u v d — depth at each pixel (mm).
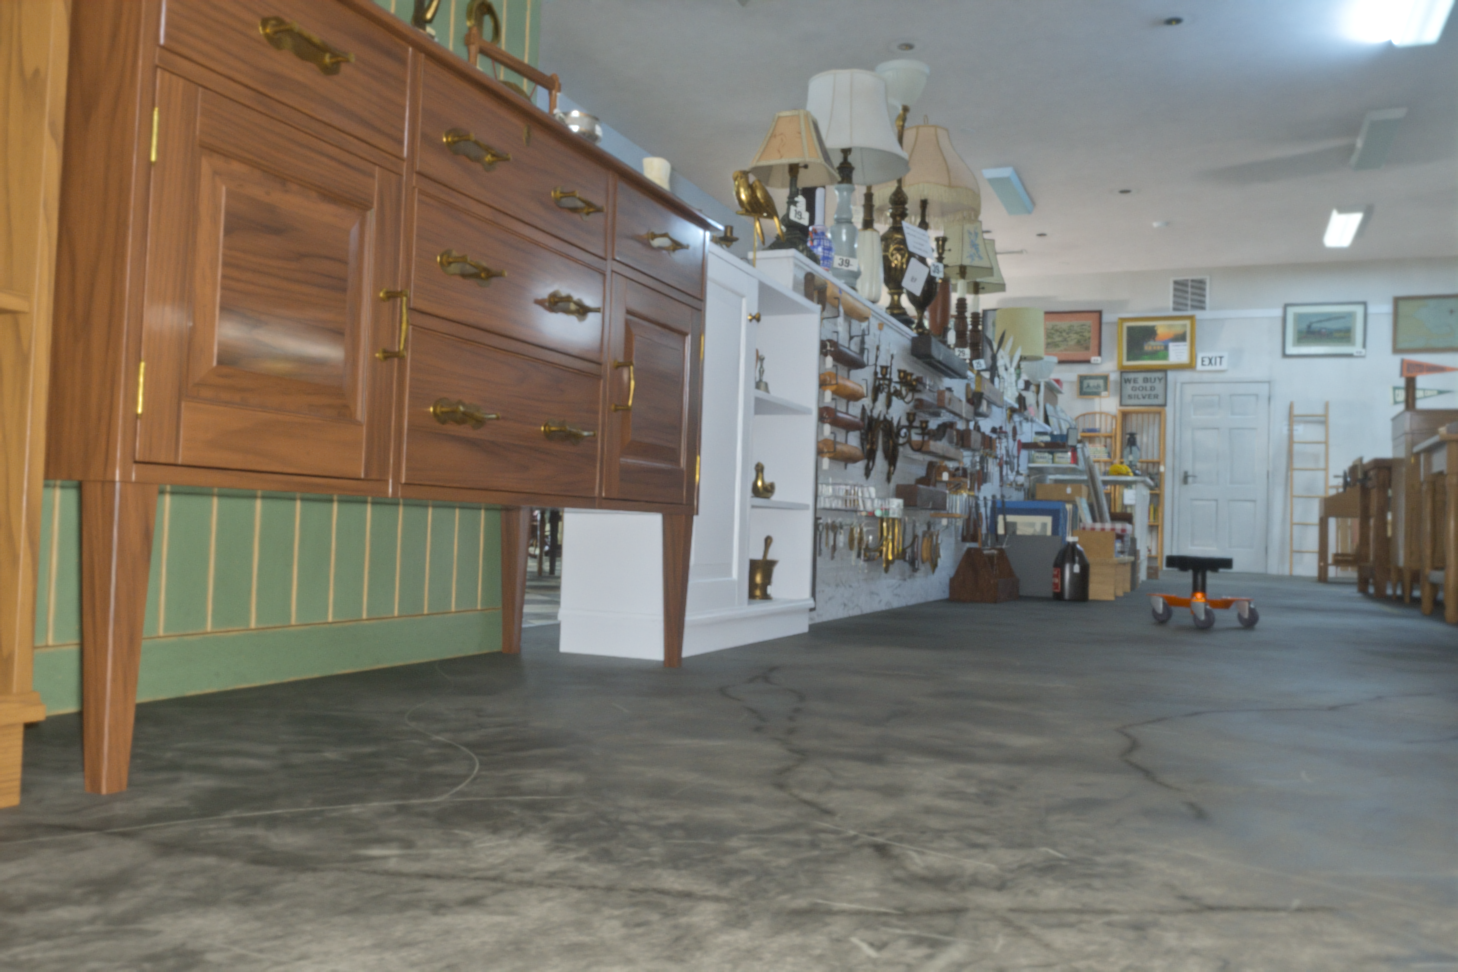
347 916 811
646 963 744
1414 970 775
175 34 1166
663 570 2333
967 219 5234
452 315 1597
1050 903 896
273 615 1905
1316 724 1856
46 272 1086
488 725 1591
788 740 1558
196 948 740
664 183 2678
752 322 2833
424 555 2265
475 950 756
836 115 3971
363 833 1026
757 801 1201
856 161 4275
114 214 1132
